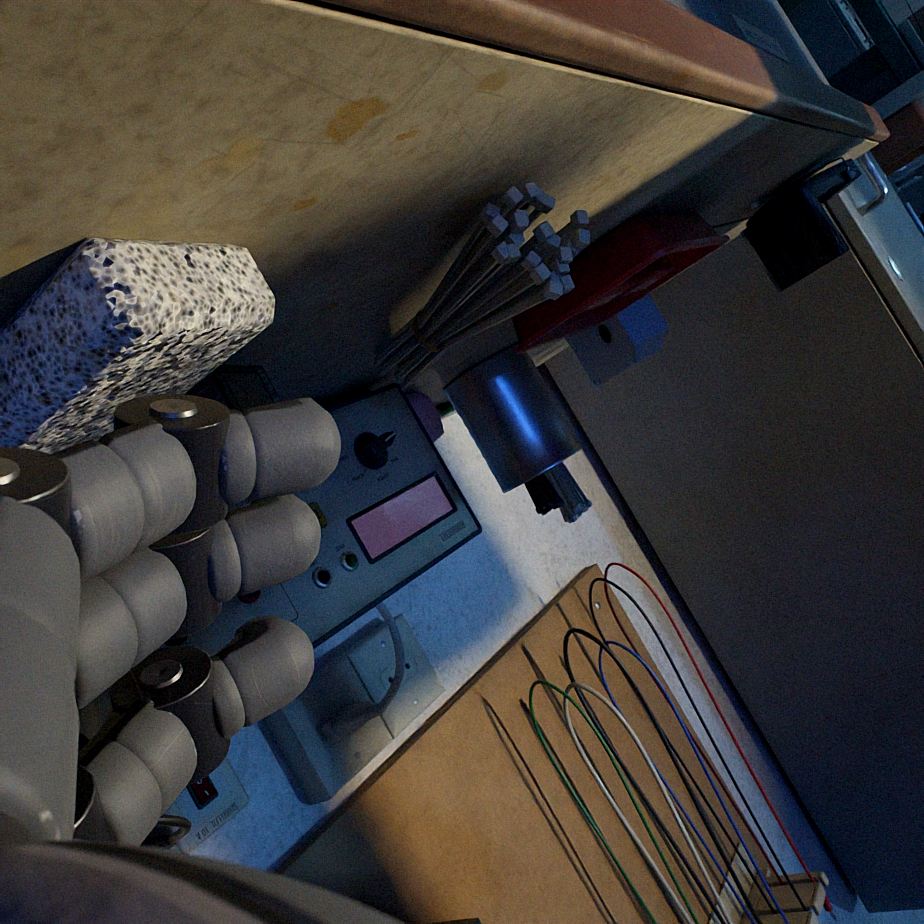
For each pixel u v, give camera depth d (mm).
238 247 191
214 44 125
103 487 71
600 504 1173
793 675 1117
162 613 88
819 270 964
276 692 102
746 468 1075
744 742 1161
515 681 858
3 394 170
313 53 141
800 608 1086
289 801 643
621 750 931
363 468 440
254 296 185
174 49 121
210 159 155
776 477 1057
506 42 176
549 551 1035
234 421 87
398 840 675
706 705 1134
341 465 430
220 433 85
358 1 134
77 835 76
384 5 139
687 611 1212
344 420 446
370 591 407
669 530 1160
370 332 360
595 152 290
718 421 1079
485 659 868
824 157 648
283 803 639
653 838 757
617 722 948
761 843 1078
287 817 636
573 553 1071
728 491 1097
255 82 140
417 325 341
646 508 1171
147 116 133
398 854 669
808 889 924
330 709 670
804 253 652
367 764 708
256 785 630
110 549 72
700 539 1138
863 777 1101
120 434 77
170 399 87
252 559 99
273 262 221
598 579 929
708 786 1019
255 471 88
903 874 1107
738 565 1118
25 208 138
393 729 706
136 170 145
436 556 449
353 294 291
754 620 1126
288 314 272
